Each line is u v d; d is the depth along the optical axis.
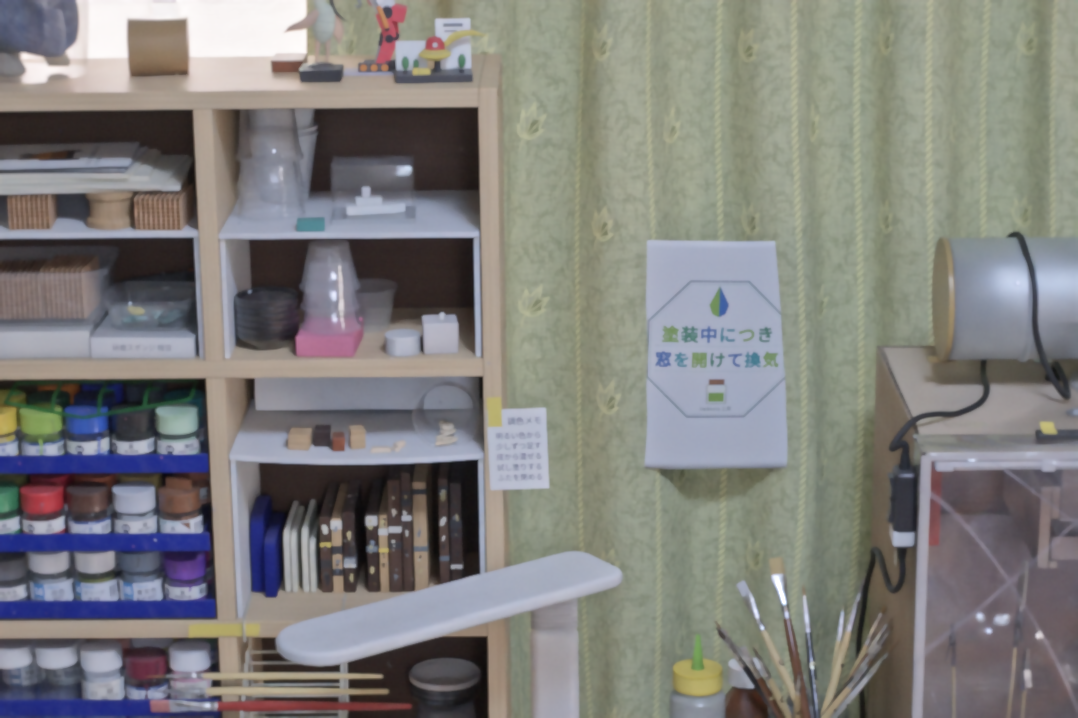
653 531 2.338
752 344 2.292
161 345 2.007
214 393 2.011
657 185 2.263
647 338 2.288
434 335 2.010
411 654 2.240
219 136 1.991
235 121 2.087
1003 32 2.272
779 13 2.210
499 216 1.985
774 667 2.382
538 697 2.145
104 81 1.989
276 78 1.993
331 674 2.067
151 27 1.991
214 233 1.975
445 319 2.019
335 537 2.108
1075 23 2.207
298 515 2.157
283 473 2.194
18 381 2.049
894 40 2.227
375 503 2.127
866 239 2.318
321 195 2.106
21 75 1.986
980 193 2.313
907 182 2.252
